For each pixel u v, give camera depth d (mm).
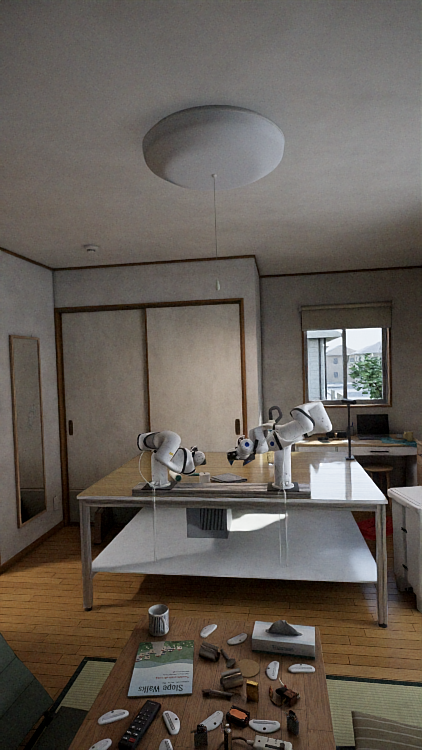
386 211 2766
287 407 4703
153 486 2552
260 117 1601
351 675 2074
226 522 3128
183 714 1364
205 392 3897
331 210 2713
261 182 2256
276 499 2480
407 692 1956
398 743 1545
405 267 4458
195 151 1659
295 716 1281
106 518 3845
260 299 4702
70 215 2657
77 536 3878
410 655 2202
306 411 2281
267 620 2531
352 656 2206
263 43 1277
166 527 3386
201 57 1326
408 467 4418
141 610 2675
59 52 1288
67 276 4038
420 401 4495
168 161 1740
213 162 1738
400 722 1653
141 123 1675
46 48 1271
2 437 3272
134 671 1551
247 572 2621
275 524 3377
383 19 1203
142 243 3310
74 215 2659
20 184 2193
